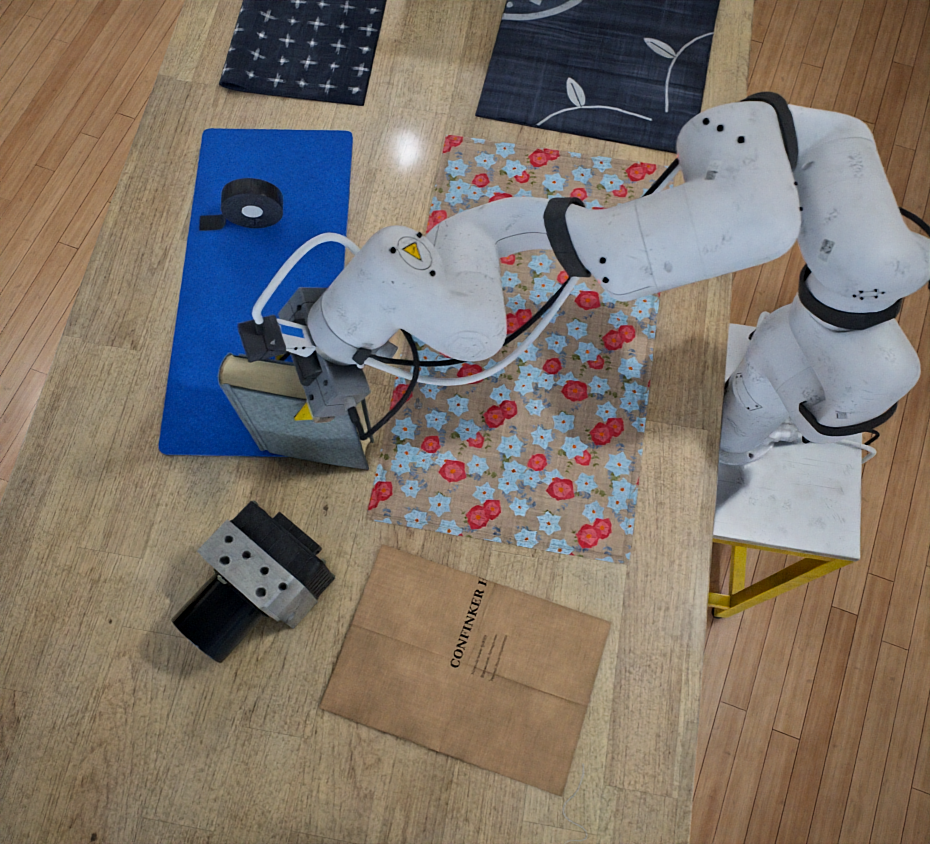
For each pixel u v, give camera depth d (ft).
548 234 2.570
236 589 3.200
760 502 4.166
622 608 3.487
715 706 5.860
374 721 3.330
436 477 3.673
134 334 3.911
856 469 4.221
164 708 3.362
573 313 3.935
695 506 3.630
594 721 3.340
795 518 4.139
